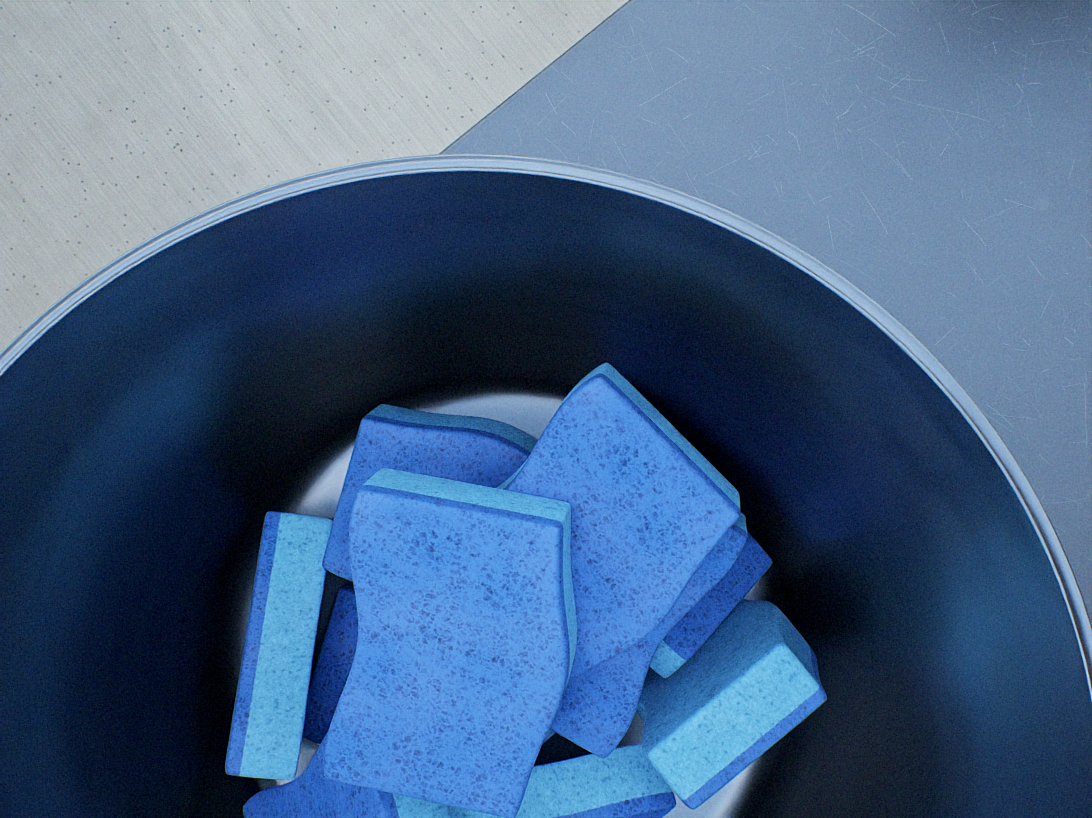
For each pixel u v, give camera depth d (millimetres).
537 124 528
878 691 420
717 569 393
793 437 404
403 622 355
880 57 530
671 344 404
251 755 430
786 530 475
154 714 452
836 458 384
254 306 357
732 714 408
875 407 336
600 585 371
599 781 443
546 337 445
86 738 407
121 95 1276
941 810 369
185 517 447
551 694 353
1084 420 524
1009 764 336
